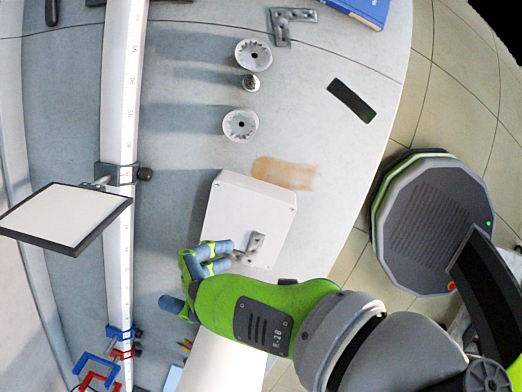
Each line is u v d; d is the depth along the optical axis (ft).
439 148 2.243
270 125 1.141
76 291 2.451
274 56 0.913
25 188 1.784
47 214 1.086
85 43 1.080
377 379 0.332
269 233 1.321
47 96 1.347
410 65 1.897
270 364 2.215
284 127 1.123
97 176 1.431
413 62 1.836
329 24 0.703
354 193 1.188
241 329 0.607
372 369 0.335
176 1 0.838
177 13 0.885
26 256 2.063
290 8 0.717
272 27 0.817
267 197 1.210
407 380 0.295
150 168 1.497
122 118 1.210
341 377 0.402
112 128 1.257
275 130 1.148
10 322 2.211
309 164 1.193
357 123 0.968
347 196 1.213
